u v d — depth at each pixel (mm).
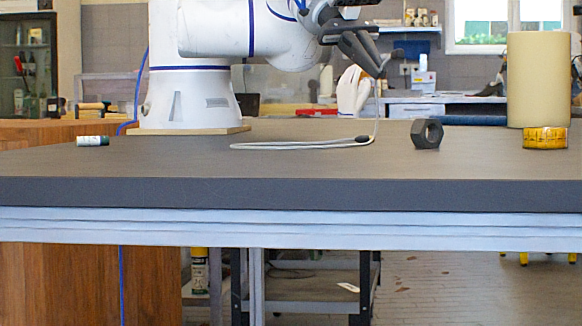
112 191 908
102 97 8321
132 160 1126
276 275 3977
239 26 1575
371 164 1025
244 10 1581
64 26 7855
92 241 926
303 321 4013
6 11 7704
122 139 1646
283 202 878
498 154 1165
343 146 1342
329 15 1443
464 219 859
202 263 3636
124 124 1899
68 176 916
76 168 1013
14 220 949
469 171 924
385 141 1488
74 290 2655
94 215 924
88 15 8281
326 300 3488
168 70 1805
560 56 1934
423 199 854
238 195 885
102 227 932
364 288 3273
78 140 1434
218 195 889
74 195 915
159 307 3020
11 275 2597
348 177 874
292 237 889
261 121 2560
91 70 8316
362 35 1427
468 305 4261
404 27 7644
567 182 829
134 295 2902
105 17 8262
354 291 3624
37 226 945
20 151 1333
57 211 931
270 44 1592
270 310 3326
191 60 1797
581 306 4187
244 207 885
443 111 7236
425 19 7653
